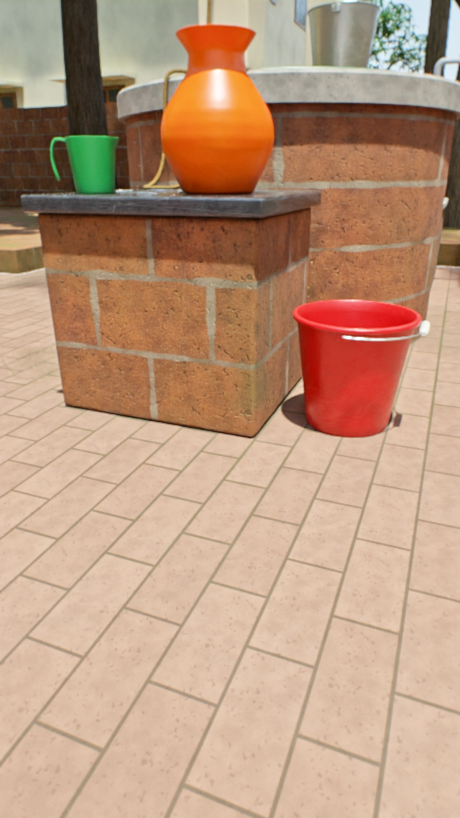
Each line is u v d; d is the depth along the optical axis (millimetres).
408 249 1842
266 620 790
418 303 2009
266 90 1516
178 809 556
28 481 1151
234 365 1263
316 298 1777
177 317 1270
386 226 1747
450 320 2384
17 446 1300
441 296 2845
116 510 1050
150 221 1201
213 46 1115
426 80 1592
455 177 4867
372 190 1676
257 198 1077
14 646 749
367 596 834
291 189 1637
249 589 849
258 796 567
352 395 1267
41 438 1338
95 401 1466
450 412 1471
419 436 1338
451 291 2963
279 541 960
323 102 1539
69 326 1400
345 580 867
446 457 1239
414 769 592
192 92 1129
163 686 689
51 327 2307
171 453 1263
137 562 910
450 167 4890
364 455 1250
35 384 1682
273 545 949
